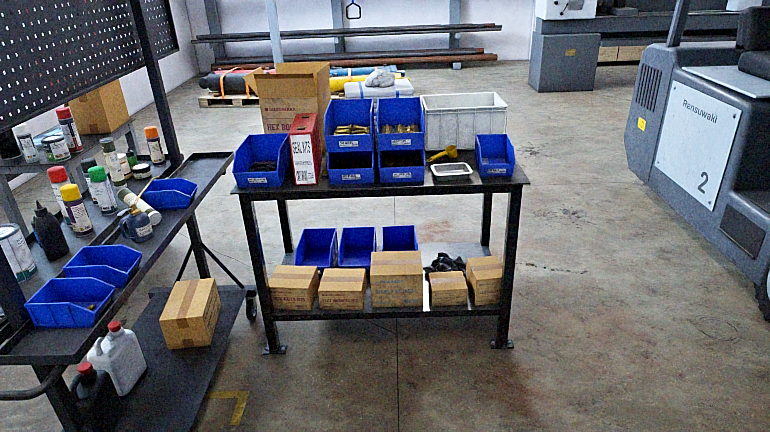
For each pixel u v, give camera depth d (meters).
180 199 2.060
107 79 1.945
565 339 2.633
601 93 7.014
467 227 3.747
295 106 2.411
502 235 3.621
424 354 2.578
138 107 7.193
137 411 2.055
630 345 2.571
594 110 6.295
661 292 2.952
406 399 2.321
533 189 4.292
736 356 2.467
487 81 7.909
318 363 2.551
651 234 3.549
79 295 1.508
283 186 2.196
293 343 2.691
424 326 2.772
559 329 2.704
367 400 2.325
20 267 1.618
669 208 3.887
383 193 2.190
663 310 2.806
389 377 2.447
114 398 1.992
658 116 3.732
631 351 2.533
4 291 1.342
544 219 3.809
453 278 2.563
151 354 2.357
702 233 3.231
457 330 2.732
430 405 2.284
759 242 2.706
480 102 2.653
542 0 6.787
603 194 4.152
